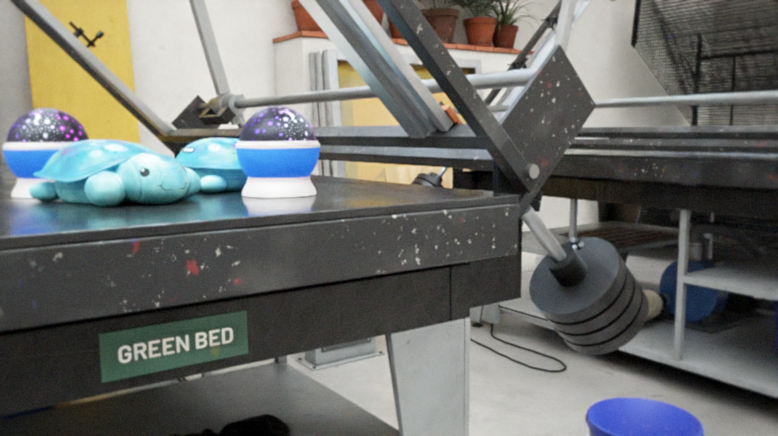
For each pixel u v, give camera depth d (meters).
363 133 1.328
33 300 0.651
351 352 2.937
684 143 2.193
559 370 2.766
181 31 3.576
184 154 1.093
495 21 4.406
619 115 5.711
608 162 2.613
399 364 0.978
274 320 0.856
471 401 2.477
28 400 0.703
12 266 0.638
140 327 0.760
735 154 2.536
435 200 0.935
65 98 3.122
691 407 2.411
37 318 0.655
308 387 1.411
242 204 0.900
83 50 2.154
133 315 0.756
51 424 1.240
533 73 1.157
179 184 0.893
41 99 3.065
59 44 2.225
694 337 2.792
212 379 1.461
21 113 3.192
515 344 3.102
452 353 1.034
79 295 0.674
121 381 0.755
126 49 3.286
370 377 2.725
